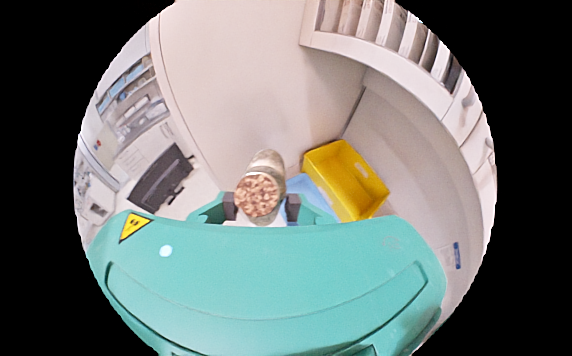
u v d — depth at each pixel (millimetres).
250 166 115
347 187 616
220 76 176
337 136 634
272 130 384
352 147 586
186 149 1459
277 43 160
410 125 297
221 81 186
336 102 406
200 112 215
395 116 339
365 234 52
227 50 135
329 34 111
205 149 301
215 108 230
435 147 209
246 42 136
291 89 286
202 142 279
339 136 672
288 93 294
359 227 56
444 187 225
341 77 306
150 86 698
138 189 811
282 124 383
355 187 621
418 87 65
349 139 618
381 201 465
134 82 423
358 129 538
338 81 318
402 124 328
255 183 62
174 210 1285
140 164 1030
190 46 87
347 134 615
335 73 285
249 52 159
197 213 63
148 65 394
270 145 438
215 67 154
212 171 387
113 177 991
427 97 61
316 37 133
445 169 209
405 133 332
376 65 97
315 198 572
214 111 234
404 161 384
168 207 1287
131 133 765
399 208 472
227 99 228
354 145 606
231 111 259
